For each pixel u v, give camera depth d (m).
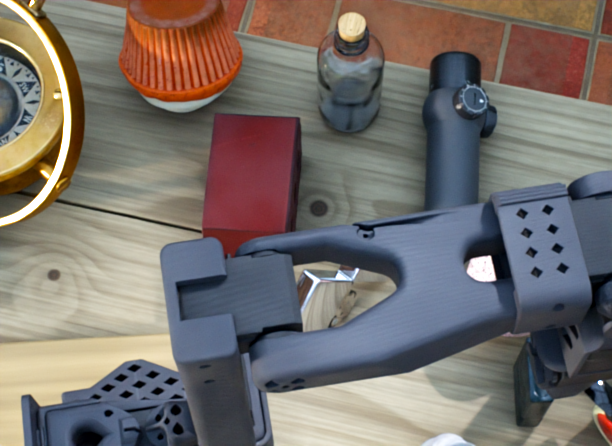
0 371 0.746
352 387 0.756
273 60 0.840
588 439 0.742
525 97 0.826
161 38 0.761
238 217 0.742
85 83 0.836
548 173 0.806
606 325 0.499
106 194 0.806
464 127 0.782
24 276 0.786
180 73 0.772
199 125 0.823
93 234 0.796
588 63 1.701
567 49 1.707
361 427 0.747
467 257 0.522
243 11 1.739
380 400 0.753
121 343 0.751
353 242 0.511
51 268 0.788
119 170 0.812
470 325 0.499
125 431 0.659
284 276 0.505
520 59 1.703
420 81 0.832
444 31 1.721
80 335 0.771
